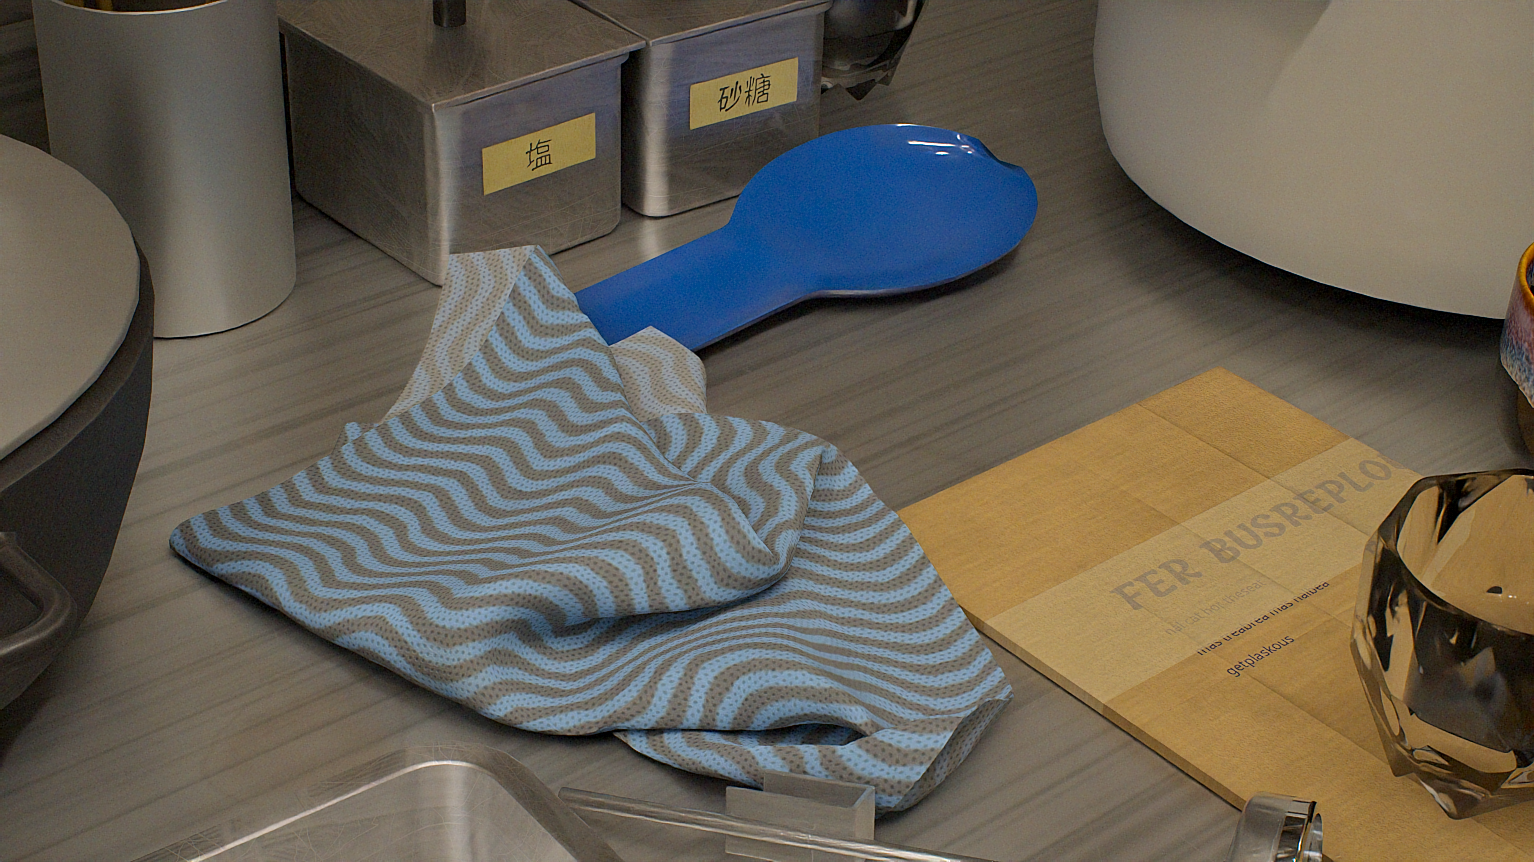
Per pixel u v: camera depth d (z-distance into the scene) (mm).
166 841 628
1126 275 907
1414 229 833
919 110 1026
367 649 681
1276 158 849
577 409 782
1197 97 868
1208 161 873
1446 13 793
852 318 873
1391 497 776
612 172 905
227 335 848
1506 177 814
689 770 649
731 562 690
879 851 606
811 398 825
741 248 887
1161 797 656
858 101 1031
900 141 951
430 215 864
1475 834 640
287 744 663
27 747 658
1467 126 808
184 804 640
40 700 675
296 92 908
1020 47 1086
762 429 781
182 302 837
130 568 729
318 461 776
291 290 873
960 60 1072
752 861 629
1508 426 769
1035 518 760
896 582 726
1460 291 842
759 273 878
